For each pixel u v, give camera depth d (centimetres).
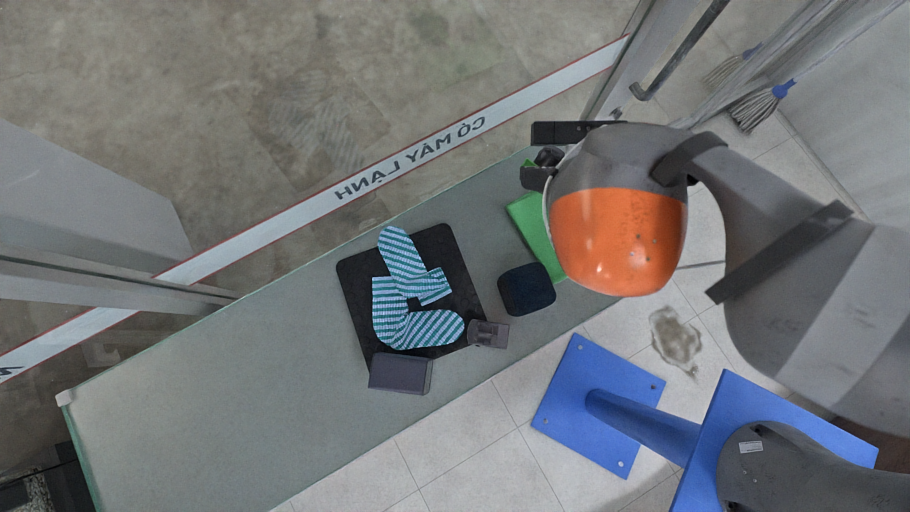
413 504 167.2
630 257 34.1
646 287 35.5
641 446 172.8
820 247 25.9
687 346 181.9
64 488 102.8
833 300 24.7
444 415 174.9
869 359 23.6
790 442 72.4
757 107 192.8
